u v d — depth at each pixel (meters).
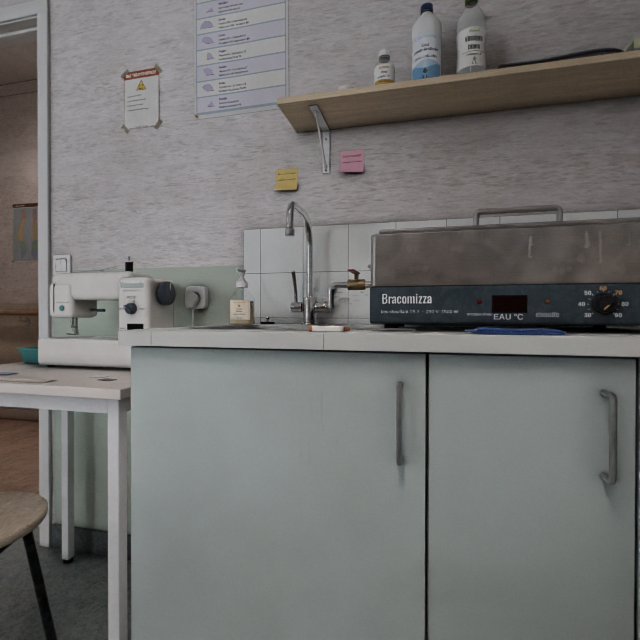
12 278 3.611
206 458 0.816
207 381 0.815
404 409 0.722
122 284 1.216
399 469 0.725
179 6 1.493
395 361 0.725
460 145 1.263
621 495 0.643
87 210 1.597
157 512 0.844
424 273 0.799
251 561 0.795
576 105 1.186
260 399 0.788
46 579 1.438
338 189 1.356
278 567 0.781
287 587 0.777
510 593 0.683
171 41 1.502
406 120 1.295
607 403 0.646
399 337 0.703
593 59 0.998
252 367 0.791
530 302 0.753
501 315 0.765
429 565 0.714
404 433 0.723
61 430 1.531
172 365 0.833
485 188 1.247
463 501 0.700
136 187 1.543
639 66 1.011
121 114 1.556
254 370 0.790
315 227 1.364
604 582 0.649
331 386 0.754
